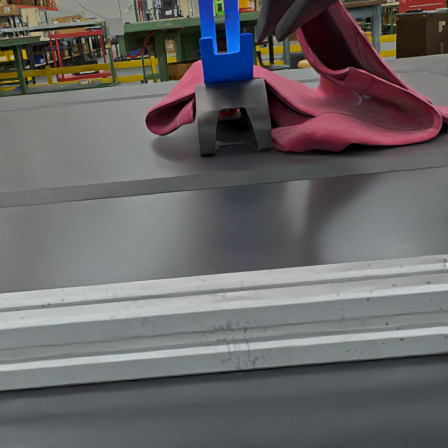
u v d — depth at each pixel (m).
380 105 0.443
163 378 0.155
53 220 0.296
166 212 0.291
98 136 0.517
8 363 0.153
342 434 0.128
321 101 0.490
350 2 4.282
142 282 0.164
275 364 0.152
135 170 0.382
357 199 0.281
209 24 0.534
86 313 0.149
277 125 0.486
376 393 0.141
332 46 0.483
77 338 0.150
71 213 0.305
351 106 0.451
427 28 4.896
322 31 0.464
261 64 6.433
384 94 0.389
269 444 0.127
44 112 0.714
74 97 0.846
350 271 0.158
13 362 0.154
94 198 0.327
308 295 0.147
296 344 0.151
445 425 0.128
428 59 0.873
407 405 0.135
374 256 0.216
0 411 0.148
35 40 6.339
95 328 0.149
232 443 0.129
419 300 0.146
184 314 0.147
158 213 0.291
